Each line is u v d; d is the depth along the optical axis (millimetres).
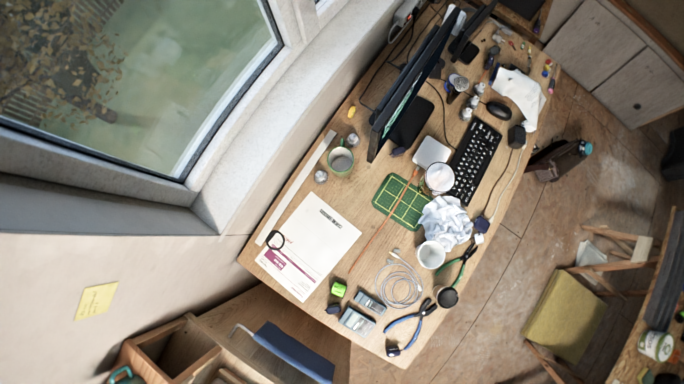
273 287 858
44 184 266
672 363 619
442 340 1489
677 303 691
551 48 1676
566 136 1662
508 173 888
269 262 871
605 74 1496
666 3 882
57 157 275
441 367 1458
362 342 819
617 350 1369
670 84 1140
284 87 750
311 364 800
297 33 681
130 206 442
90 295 311
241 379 666
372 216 884
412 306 833
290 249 875
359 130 930
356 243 872
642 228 1515
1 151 191
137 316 472
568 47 1566
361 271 857
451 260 843
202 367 570
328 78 749
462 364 1454
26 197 216
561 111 1693
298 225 887
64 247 239
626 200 1561
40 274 212
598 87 1618
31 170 241
